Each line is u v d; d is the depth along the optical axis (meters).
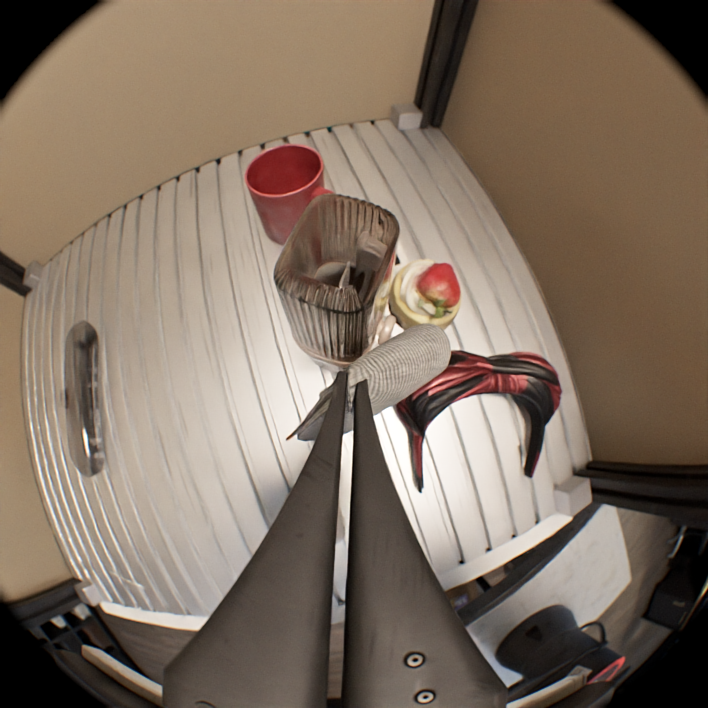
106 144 0.238
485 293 0.349
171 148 0.319
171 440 0.302
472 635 0.272
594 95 0.128
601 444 0.288
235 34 0.179
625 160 0.143
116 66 0.128
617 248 0.204
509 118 0.260
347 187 0.374
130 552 0.263
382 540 0.059
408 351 0.143
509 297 0.350
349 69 0.293
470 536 0.291
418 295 0.291
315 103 0.345
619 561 0.287
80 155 0.219
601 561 0.291
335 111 0.372
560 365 0.335
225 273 0.344
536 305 0.349
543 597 0.283
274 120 0.354
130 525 0.273
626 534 1.001
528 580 0.295
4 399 0.237
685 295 0.133
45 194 0.223
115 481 0.285
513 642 0.244
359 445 0.085
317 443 0.084
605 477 0.244
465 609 0.320
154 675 0.665
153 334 0.326
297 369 0.324
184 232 0.356
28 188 0.182
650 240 0.157
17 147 0.098
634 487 0.191
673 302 0.150
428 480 0.304
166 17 0.099
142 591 0.253
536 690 0.116
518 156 0.286
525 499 0.300
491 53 0.205
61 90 0.091
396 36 0.239
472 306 0.358
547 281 0.334
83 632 0.521
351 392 0.106
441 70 0.282
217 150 0.368
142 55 0.139
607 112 0.128
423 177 0.383
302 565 0.053
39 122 0.103
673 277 0.143
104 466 0.289
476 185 0.386
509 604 0.284
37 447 0.278
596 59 0.089
